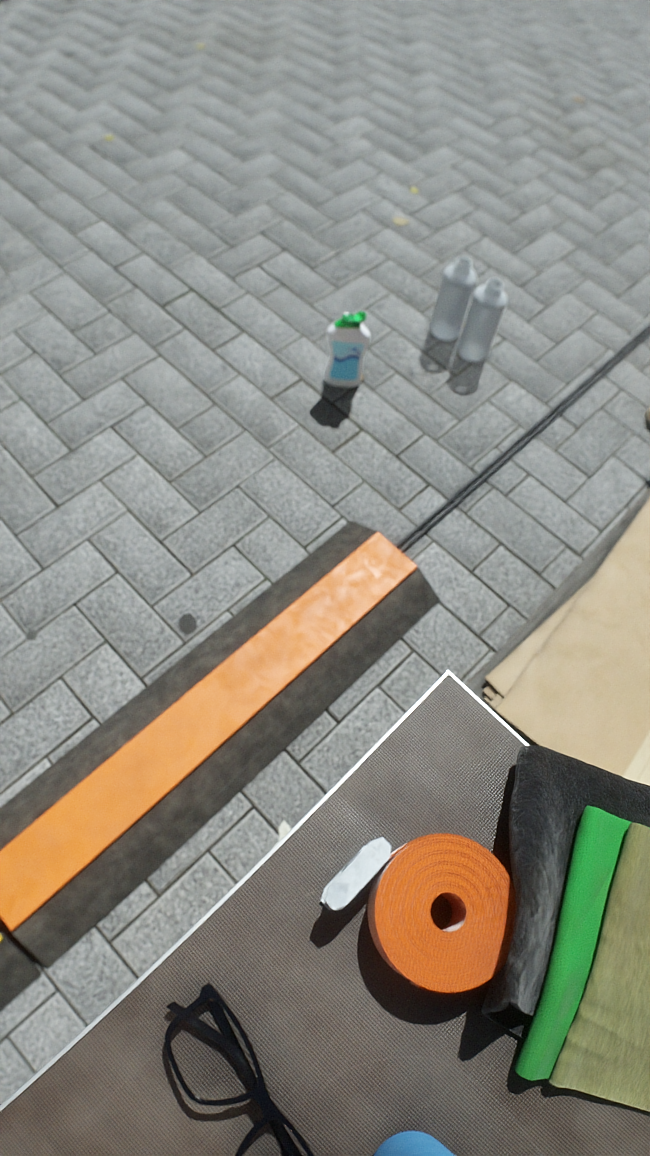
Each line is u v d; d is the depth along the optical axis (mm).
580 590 1244
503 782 449
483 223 2021
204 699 1195
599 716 1127
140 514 1422
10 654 1252
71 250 1800
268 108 2251
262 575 1386
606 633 1202
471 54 2633
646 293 1944
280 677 1227
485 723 467
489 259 1937
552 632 1198
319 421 1589
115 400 1561
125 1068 351
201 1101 330
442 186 2099
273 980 381
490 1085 363
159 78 2309
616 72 2728
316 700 1252
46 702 1218
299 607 1296
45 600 1311
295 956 389
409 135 2243
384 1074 362
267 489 1481
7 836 1069
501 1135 351
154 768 1131
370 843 390
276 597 1335
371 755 449
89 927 1048
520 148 2274
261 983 380
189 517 1432
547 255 1978
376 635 1317
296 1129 330
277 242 1889
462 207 2055
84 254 1803
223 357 1660
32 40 2431
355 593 1322
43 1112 335
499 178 2159
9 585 1319
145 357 1632
